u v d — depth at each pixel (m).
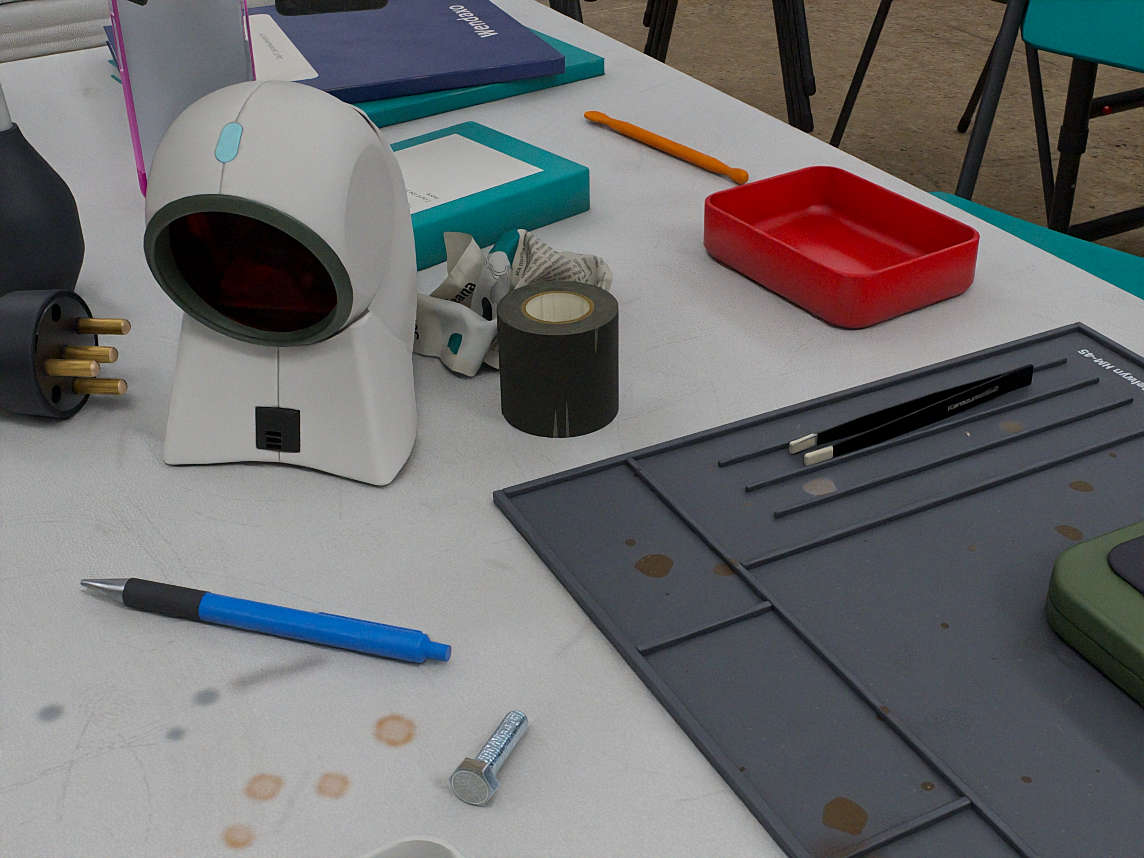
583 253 0.761
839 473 0.574
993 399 0.621
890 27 3.686
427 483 0.577
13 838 0.420
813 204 0.790
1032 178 2.803
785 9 2.591
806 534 0.539
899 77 3.340
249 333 0.566
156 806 0.430
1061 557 0.489
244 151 0.509
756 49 3.539
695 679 0.471
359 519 0.556
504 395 0.611
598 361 0.592
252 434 0.583
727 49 3.542
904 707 0.458
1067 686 0.465
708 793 0.431
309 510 0.562
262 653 0.489
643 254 0.758
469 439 0.604
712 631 0.492
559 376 0.589
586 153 0.885
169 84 0.803
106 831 0.422
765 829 0.418
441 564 0.531
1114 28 1.459
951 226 0.718
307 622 0.488
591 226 0.791
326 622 0.487
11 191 0.668
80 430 0.616
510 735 0.443
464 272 0.679
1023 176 2.812
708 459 0.584
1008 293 0.713
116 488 0.577
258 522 0.555
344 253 0.526
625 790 0.433
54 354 0.607
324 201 0.515
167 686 0.476
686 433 0.606
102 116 0.960
